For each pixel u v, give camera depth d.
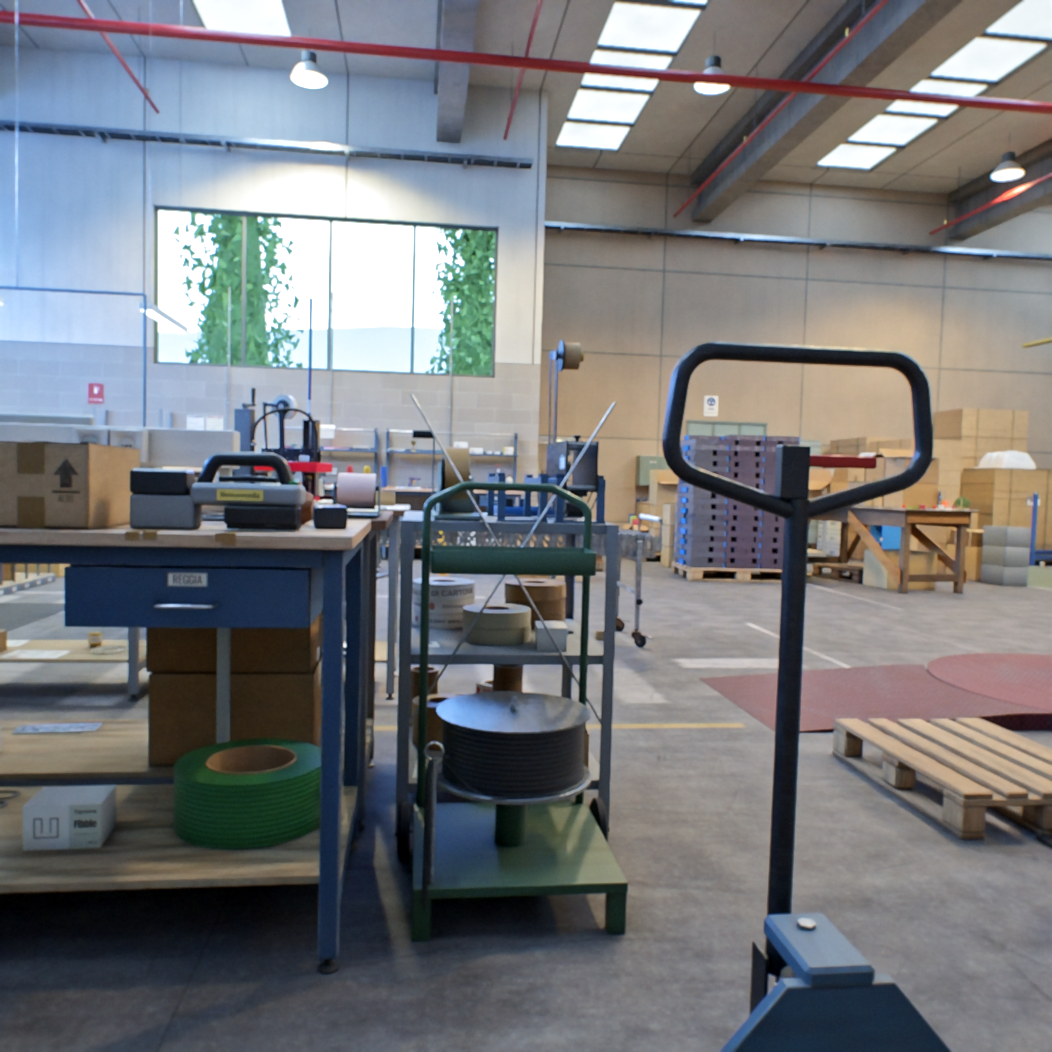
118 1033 1.558
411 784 2.461
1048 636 6.281
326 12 9.637
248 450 5.346
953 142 12.730
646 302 14.370
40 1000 1.649
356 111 11.137
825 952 1.091
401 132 11.220
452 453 2.491
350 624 2.312
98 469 1.684
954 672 4.540
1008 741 3.077
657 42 10.288
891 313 14.902
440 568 2.142
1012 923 2.047
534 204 11.481
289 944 1.870
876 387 14.945
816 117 10.246
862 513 9.261
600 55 10.637
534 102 11.405
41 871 1.791
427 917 1.892
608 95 11.722
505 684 2.866
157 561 1.675
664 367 14.469
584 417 14.352
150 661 2.447
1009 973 1.832
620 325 14.338
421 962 1.814
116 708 3.699
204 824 1.923
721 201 13.338
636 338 14.383
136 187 10.865
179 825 1.970
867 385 14.923
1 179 10.669
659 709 3.926
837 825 2.619
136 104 10.810
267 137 11.022
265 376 11.186
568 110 11.995
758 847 2.442
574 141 13.326
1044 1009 1.707
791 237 14.337
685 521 9.626
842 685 4.310
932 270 14.948
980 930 2.010
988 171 13.832
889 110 11.873
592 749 3.306
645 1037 1.587
